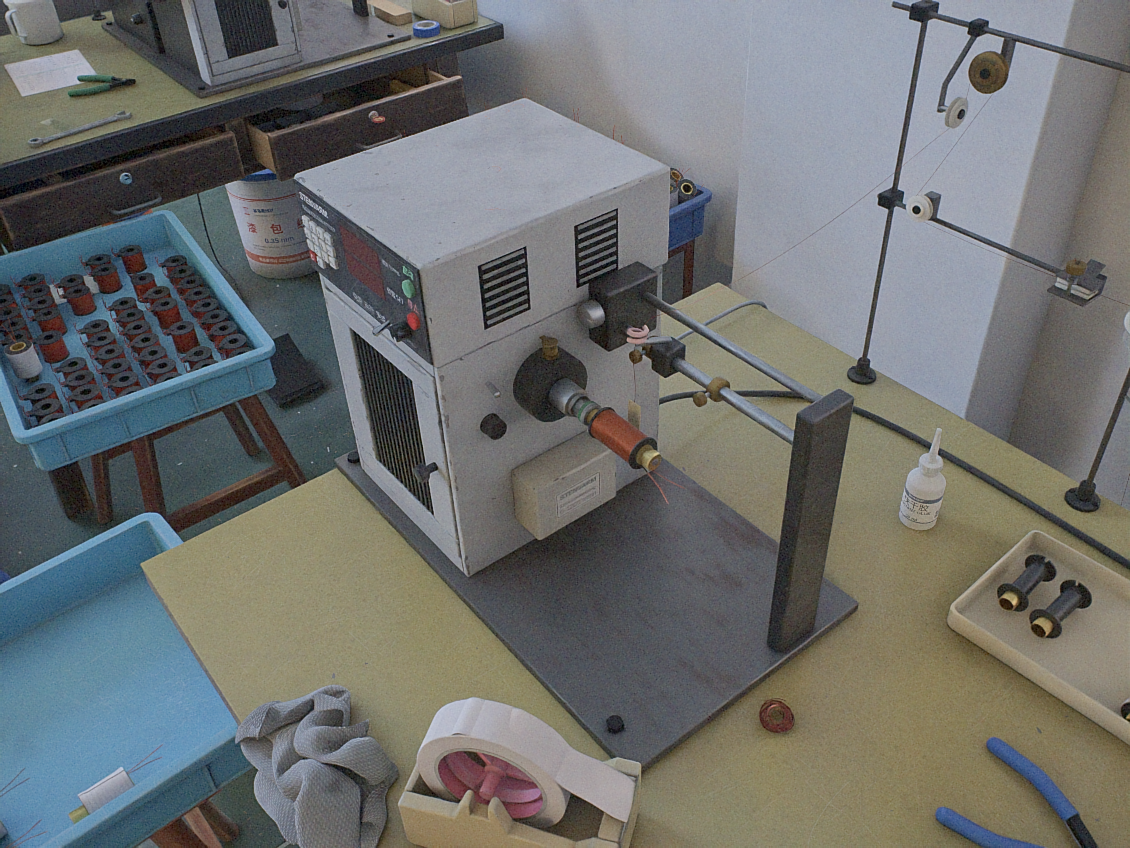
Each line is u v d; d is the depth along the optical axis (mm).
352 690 850
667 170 828
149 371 1559
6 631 1206
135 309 1698
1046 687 821
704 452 1065
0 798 1051
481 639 886
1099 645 854
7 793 1055
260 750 806
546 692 842
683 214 1908
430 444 855
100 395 1531
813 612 851
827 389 1140
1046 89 1266
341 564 961
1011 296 1471
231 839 1573
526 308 803
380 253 761
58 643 1205
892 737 798
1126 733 779
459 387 803
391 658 874
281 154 1970
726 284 2157
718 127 1980
